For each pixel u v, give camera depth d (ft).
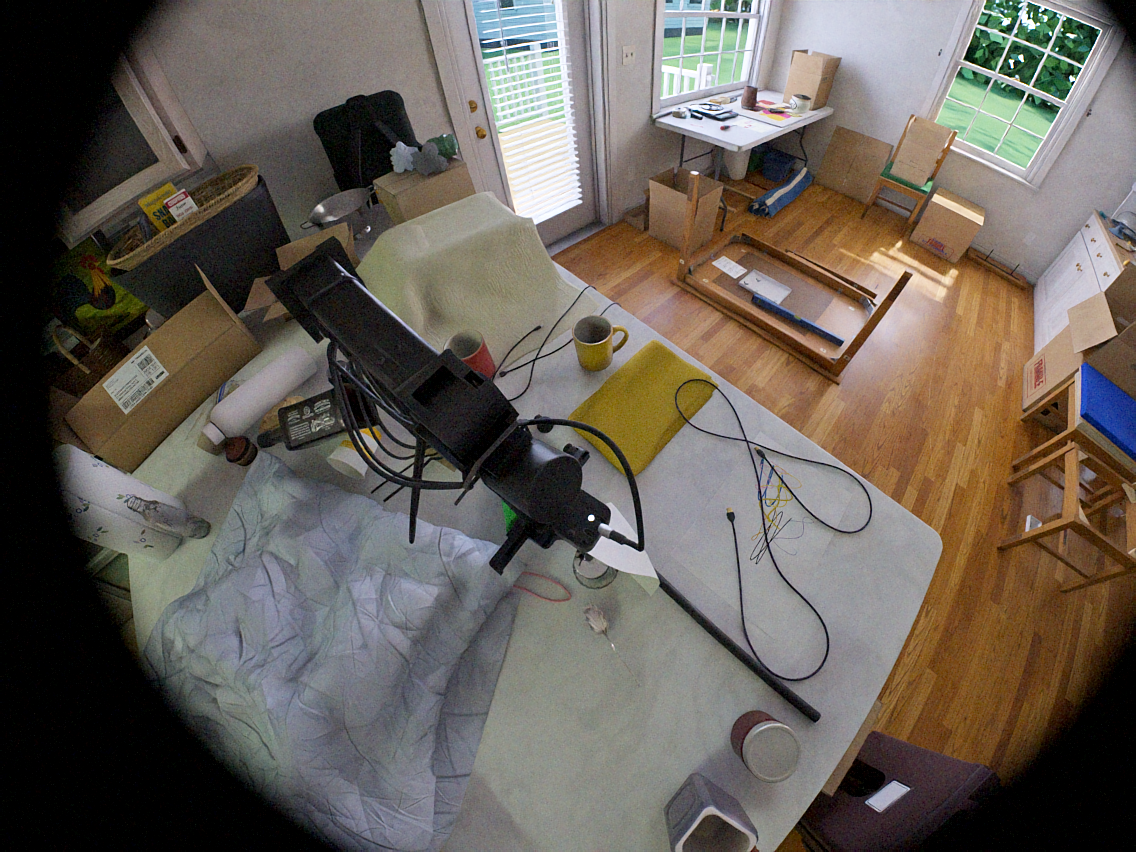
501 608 1.588
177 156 2.167
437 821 0.929
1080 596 3.281
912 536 1.769
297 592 1.336
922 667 3.197
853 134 9.797
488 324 2.853
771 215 9.405
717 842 0.874
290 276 0.959
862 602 1.573
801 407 5.709
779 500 1.959
